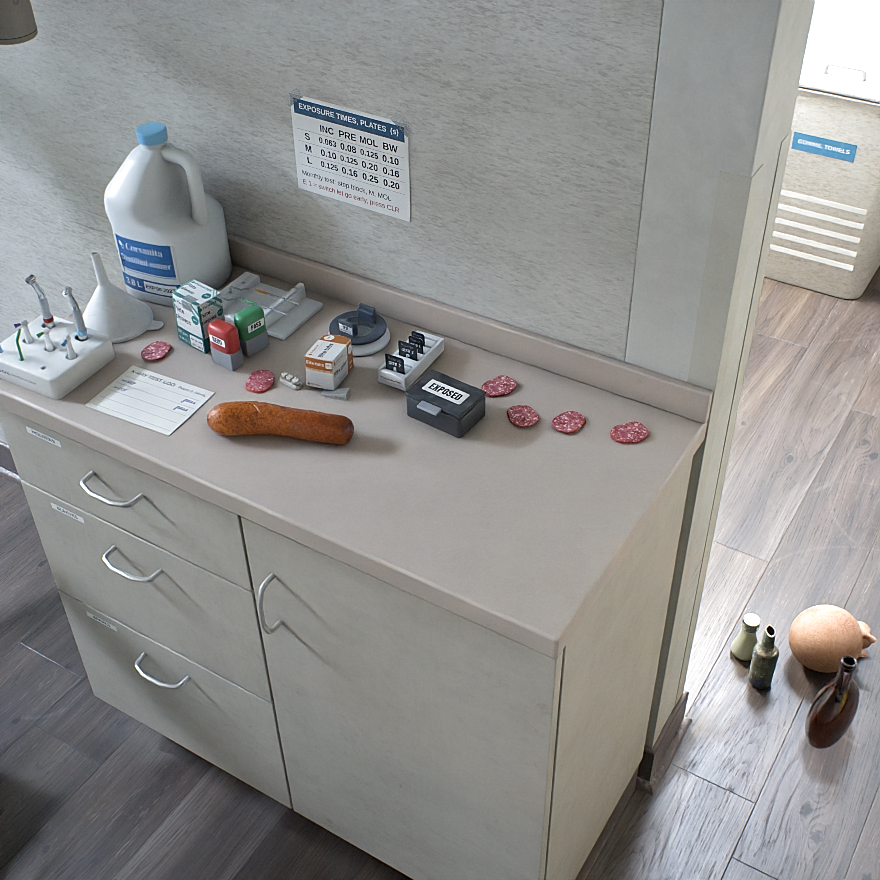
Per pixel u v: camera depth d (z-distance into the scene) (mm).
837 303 3289
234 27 1606
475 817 1622
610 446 1509
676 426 1538
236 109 1694
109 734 2203
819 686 2258
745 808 2055
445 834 1701
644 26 1282
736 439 2837
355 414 1571
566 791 1576
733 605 2423
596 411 1566
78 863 1998
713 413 1555
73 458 1657
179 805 2082
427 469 1481
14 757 2167
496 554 1362
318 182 1687
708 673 2287
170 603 1755
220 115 1719
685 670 2070
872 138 2977
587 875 1961
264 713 1797
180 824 2052
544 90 1397
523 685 1373
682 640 1947
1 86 1962
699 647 2338
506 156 1483
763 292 3341
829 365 3063
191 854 2007
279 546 1490
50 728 2216
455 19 1408
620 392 1586
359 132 1590
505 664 1368
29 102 1946
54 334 1669
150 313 1756
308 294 1804
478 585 1324
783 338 3162
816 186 3139
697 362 1504
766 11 1201
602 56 1331
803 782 2093
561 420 1545
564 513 1413
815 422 2882
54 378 1588
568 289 1552
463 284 1650
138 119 1822
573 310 1568
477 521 1405
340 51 1530
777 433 2852
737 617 2397
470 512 1418
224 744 1950
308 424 1502
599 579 1331
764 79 1243
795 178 3158
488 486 1454
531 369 1642
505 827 1592
